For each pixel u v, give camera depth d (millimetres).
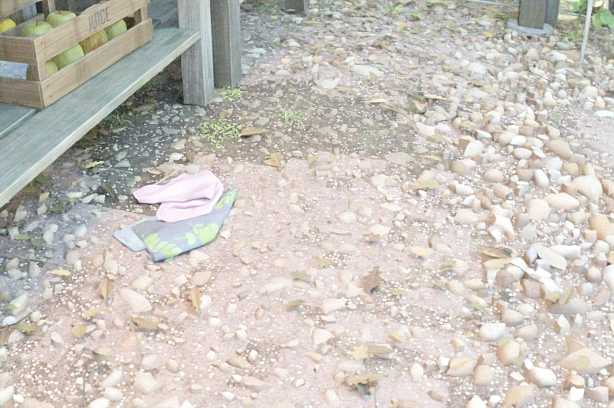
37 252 1219
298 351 972
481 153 1472
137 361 975
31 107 1258
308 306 1055
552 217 1233
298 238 1212
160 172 1440
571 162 1418
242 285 1109
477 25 2240
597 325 973
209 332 1020
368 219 1253
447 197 1314
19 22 1797
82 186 1406
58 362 979
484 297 1052
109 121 1669
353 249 1170
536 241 1180
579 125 1548
